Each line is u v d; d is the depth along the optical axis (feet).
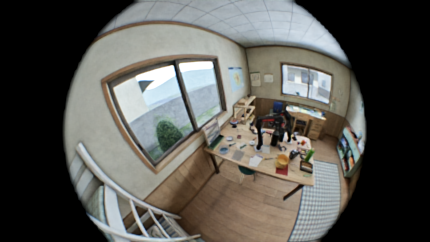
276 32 2.226
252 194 3.962
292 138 3.463
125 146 1.660
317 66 2.779
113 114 1.257
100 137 0.998
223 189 4.639
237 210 3.425
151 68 1.910
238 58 5.516
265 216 2.700
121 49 0.768
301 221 1.421
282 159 2.746
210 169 5.316
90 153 0.678
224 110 5.469
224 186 4.791
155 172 2.494
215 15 1.494
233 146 4.093
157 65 2.021
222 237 2.286
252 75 7.627
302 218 1.528
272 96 7.623
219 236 2.354
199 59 3.101
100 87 0.746
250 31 2.832
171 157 2.980
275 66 5.716
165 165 2.806
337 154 2.569
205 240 2.197
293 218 1.869
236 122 5.070
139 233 1.336
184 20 1.502
